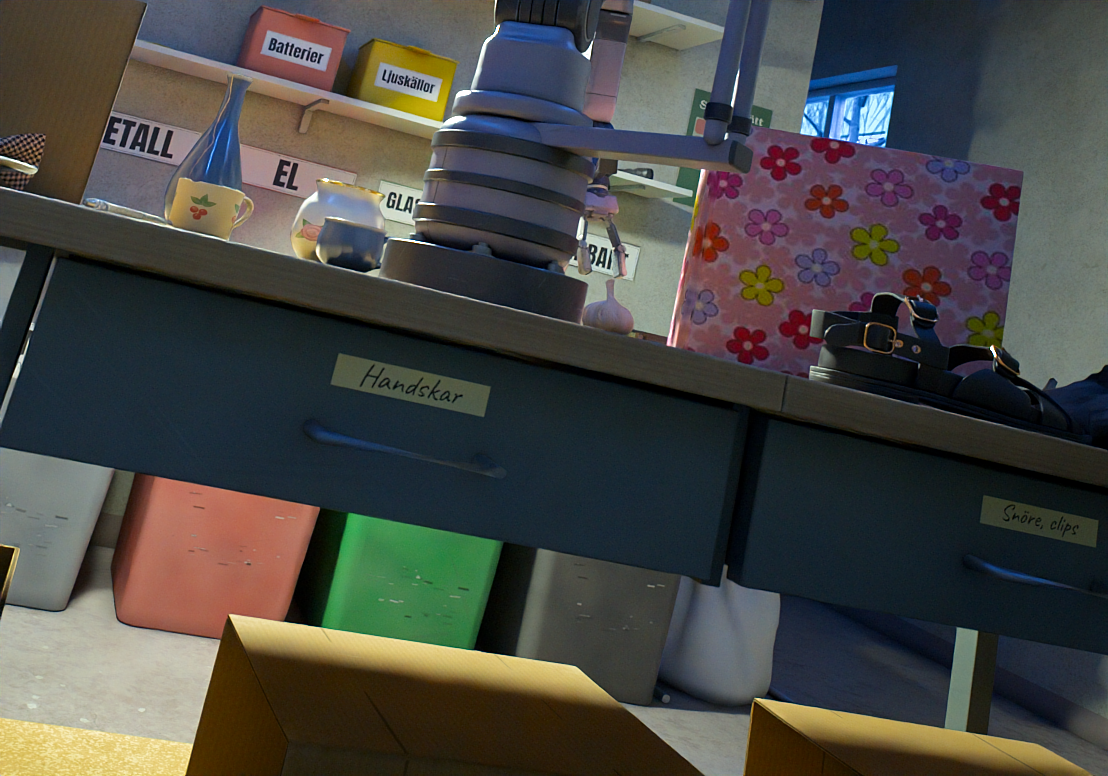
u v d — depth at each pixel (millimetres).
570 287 1001
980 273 1204
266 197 3123
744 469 803
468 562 2539
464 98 1083
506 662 1252
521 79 1064
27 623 2211
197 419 678
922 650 3868
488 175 1020
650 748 1087
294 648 1132
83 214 654
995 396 920
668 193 3239
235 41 3176
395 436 709
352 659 1141
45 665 2028
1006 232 1210
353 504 694
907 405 779
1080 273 3754
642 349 733
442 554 2528
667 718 2550
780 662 3302
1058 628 813
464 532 710
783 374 758
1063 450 806
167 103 3094
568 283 999
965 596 797
